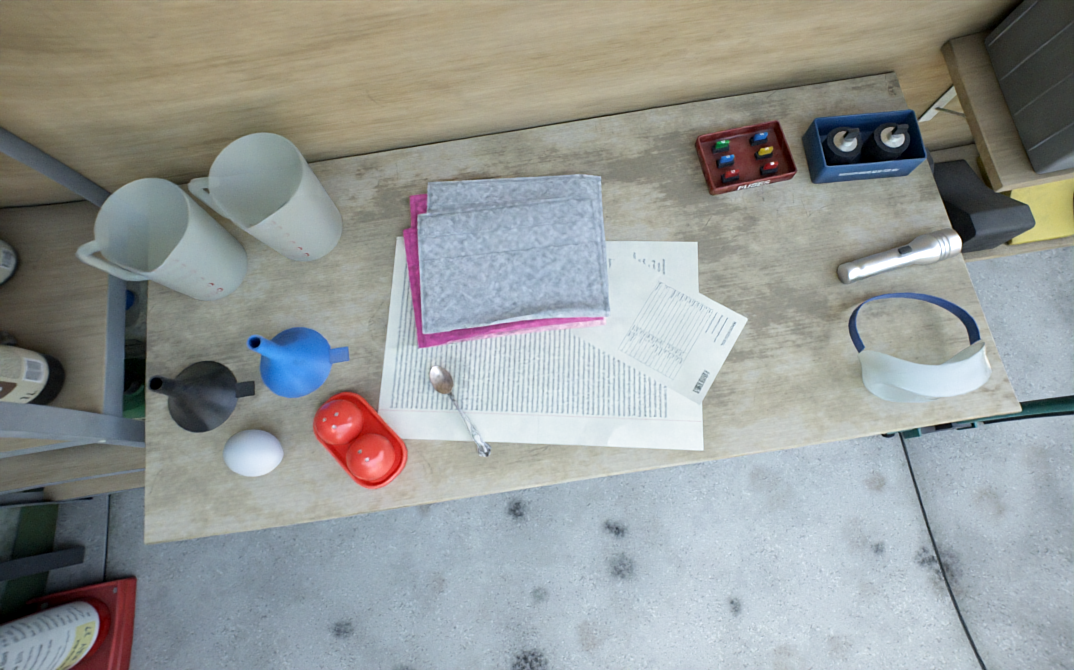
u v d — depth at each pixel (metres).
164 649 1.613
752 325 0.845
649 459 0.804
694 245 0.878
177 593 1.648
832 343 0.833
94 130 0.807
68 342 0.889
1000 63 0.861
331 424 0.771
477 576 1.622
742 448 0.802
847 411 0.808
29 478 1.245
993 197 1.121
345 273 0.895
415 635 1.592
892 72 0.940
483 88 0.842
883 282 0.851
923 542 1.588
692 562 1.605
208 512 0.815
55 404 0.865
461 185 0.910
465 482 0.808
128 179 0.920
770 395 0.818
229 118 0.822
